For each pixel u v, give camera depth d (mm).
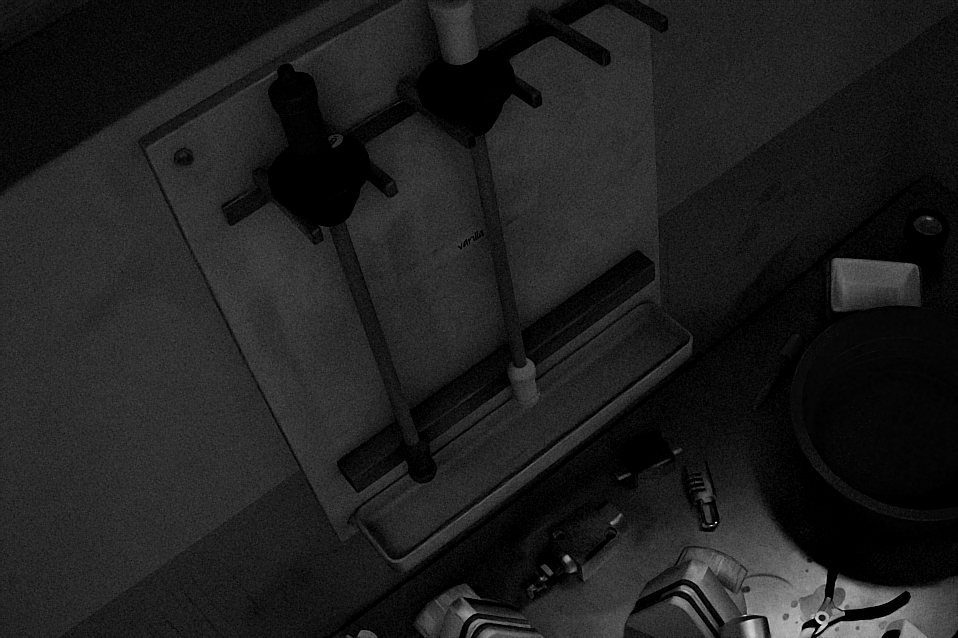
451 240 870
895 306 1174
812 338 1287
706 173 1086
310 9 672
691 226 1127
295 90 625
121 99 621
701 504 1155
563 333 1007
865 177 1338
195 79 648
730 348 1295
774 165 1167
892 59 1208
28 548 779
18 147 592
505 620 1054
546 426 1065
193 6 616
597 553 1106
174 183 665
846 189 1321
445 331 935
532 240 939
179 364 778
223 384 820
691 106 1002
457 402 966
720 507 1160
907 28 1190
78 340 703
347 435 931
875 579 1075
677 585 1010
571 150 901
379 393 926
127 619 906
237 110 664
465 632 1009
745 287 1290
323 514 1004
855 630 1043
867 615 1044
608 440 1237
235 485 898
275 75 667
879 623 1043
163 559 892
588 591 1119
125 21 592
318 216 683
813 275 1350
